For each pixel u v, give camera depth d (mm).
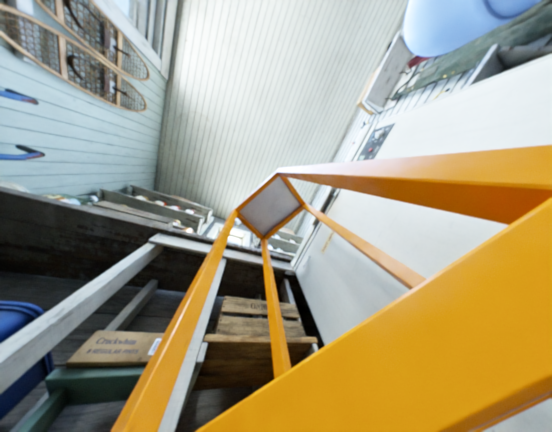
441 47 591
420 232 369
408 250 381
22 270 601
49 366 360
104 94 884
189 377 297
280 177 702
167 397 131
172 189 1754
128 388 362
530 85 280
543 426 184
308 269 785
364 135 696
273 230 782
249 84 1512
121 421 113
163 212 1199
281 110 1676
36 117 677
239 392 562
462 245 296
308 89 1652
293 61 1518
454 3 479
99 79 861
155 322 658
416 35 601
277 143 1814
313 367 59
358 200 603
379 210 498
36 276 639
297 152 1917
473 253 52
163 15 1116
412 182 96
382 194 131
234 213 650
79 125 841
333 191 790
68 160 844
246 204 693
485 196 68
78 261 631
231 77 1458
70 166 863
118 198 1095
